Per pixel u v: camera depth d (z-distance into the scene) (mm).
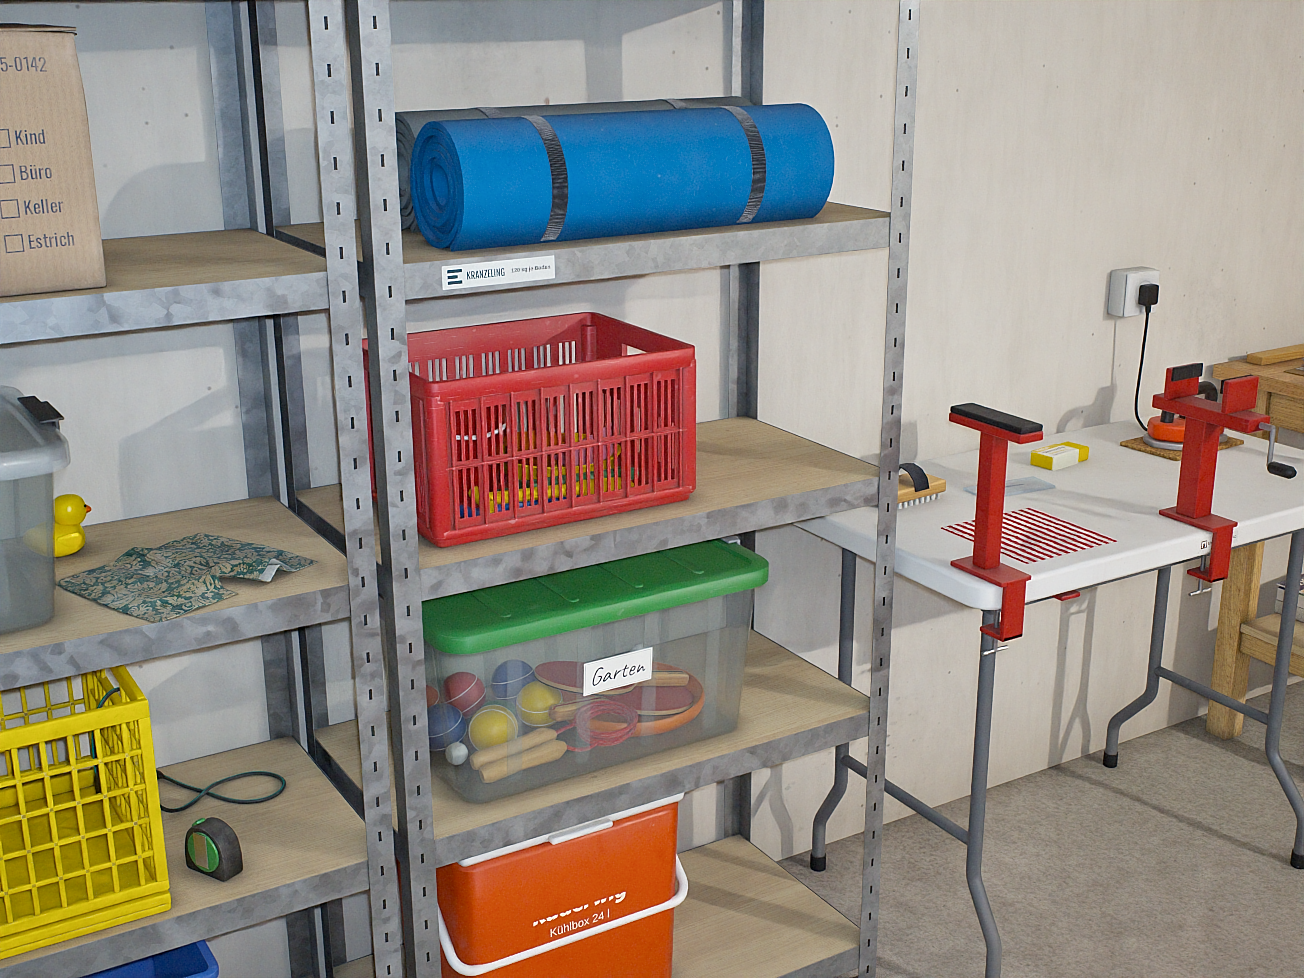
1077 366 3017
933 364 2820
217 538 2013
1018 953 2654
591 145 1909
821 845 2891
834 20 2512
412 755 1970
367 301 1809
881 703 2387
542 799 2126
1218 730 3414
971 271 2809
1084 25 2796
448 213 1865
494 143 1849
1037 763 3268
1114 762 3284
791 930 2551
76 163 1610
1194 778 3241
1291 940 2686
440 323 2288
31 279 1617
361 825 2062
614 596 2123
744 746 2273
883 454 2255
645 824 2275
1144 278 2978
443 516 1961
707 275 2512
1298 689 3652
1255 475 2730
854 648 2902
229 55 2015
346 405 1799
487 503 1997
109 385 2061
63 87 1585
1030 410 2981
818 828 2879
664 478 2216
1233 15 2989
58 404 2033
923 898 2817
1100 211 2940
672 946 2392
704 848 2798
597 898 2267
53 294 1624
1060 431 3040
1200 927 2725
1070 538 2415
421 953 2058
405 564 1894
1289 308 3311
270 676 2276
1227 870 2901
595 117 1950
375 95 1721
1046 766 3286
